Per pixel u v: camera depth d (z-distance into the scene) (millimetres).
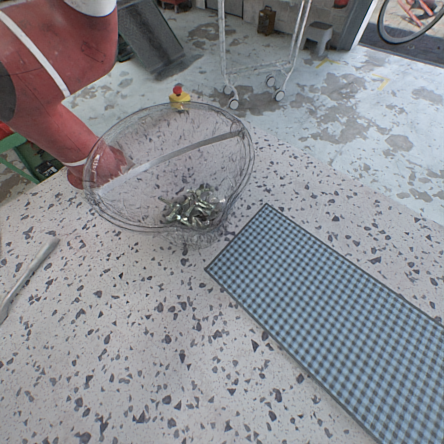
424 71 2081
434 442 319
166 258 499
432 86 1948
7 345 424
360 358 377
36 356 411
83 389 380
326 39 2276
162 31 2204
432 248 474
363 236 498
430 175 1435
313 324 408
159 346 408
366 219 520
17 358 412
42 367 401
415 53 2269
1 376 398
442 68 2091
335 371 369
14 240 549
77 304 457
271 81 2041
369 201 546
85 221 566
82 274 491
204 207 537
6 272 505
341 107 1869
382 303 420
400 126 1699
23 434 354
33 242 543
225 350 398
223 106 1980
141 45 2112
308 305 426
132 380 383
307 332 402
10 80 316
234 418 349
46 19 316
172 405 362
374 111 1814
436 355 373
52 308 456
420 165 1484
